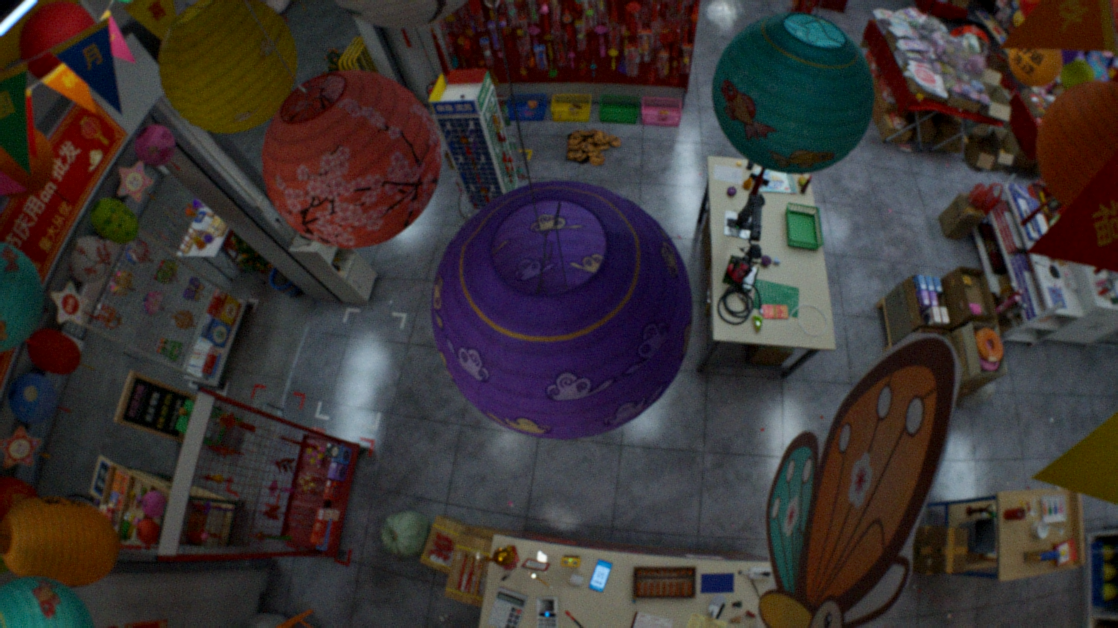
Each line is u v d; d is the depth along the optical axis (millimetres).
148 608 1805
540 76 4368
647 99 4459
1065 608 2049
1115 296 2240
